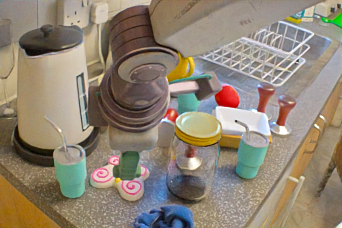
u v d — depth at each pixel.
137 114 0.323
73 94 0.607
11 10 0.712
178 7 0.221
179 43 0.244
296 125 0.859
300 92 1.009
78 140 0.652
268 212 0.883
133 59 0.244
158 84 0.296
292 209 1.875
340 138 1.755
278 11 0.227
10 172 0.607
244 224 0.576
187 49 0.253
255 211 0.614
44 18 0.806
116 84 0.306
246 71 1.101
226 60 1.089
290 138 0.808
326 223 1.795
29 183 0.591
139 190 0.600
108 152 0.694
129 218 0.560
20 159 0.639
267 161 0.726
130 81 0.270
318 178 2.121
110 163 0.647
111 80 0.316
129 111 0.319
